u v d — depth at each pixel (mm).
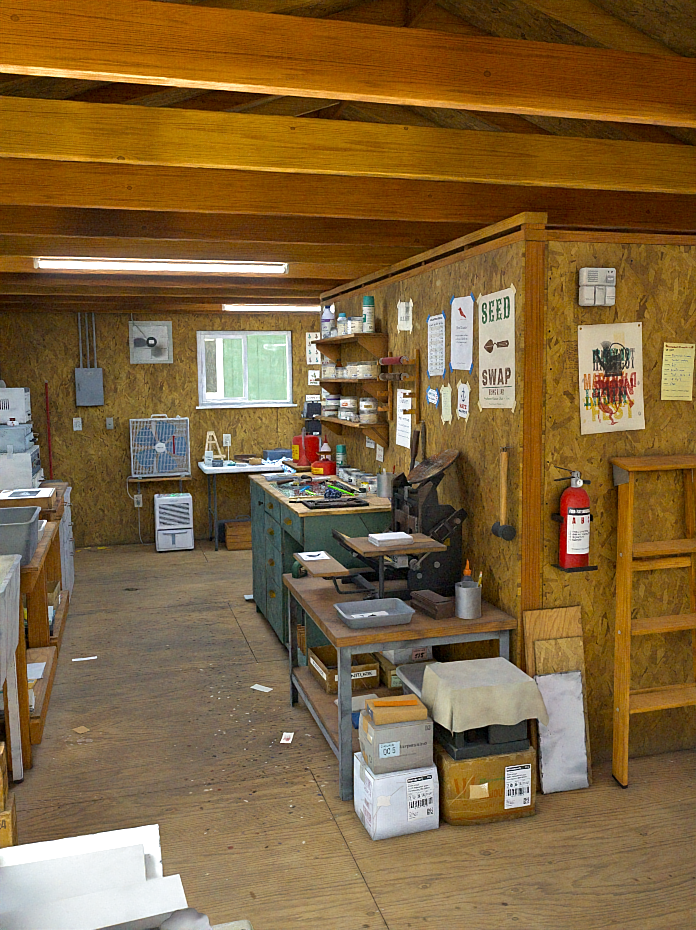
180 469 7459
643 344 3014
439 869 2504
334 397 5009
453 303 3438
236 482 7611
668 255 3002
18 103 2010
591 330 2948
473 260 3234
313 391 7716
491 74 1693
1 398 5200
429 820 2714
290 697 3766
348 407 4673
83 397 7075
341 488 4487
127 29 1497
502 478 2975
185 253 3921
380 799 2650
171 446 7297
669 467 2954
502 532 2959
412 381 3959
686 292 3039
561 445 2967
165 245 3892
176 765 3194
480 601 3029
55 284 4913
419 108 5270
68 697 3884
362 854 2587
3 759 2424
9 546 3060
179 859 2573
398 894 2387
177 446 7311
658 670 3190
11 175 2576
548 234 2866
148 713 3689
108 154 2078
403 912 2307
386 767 2661
